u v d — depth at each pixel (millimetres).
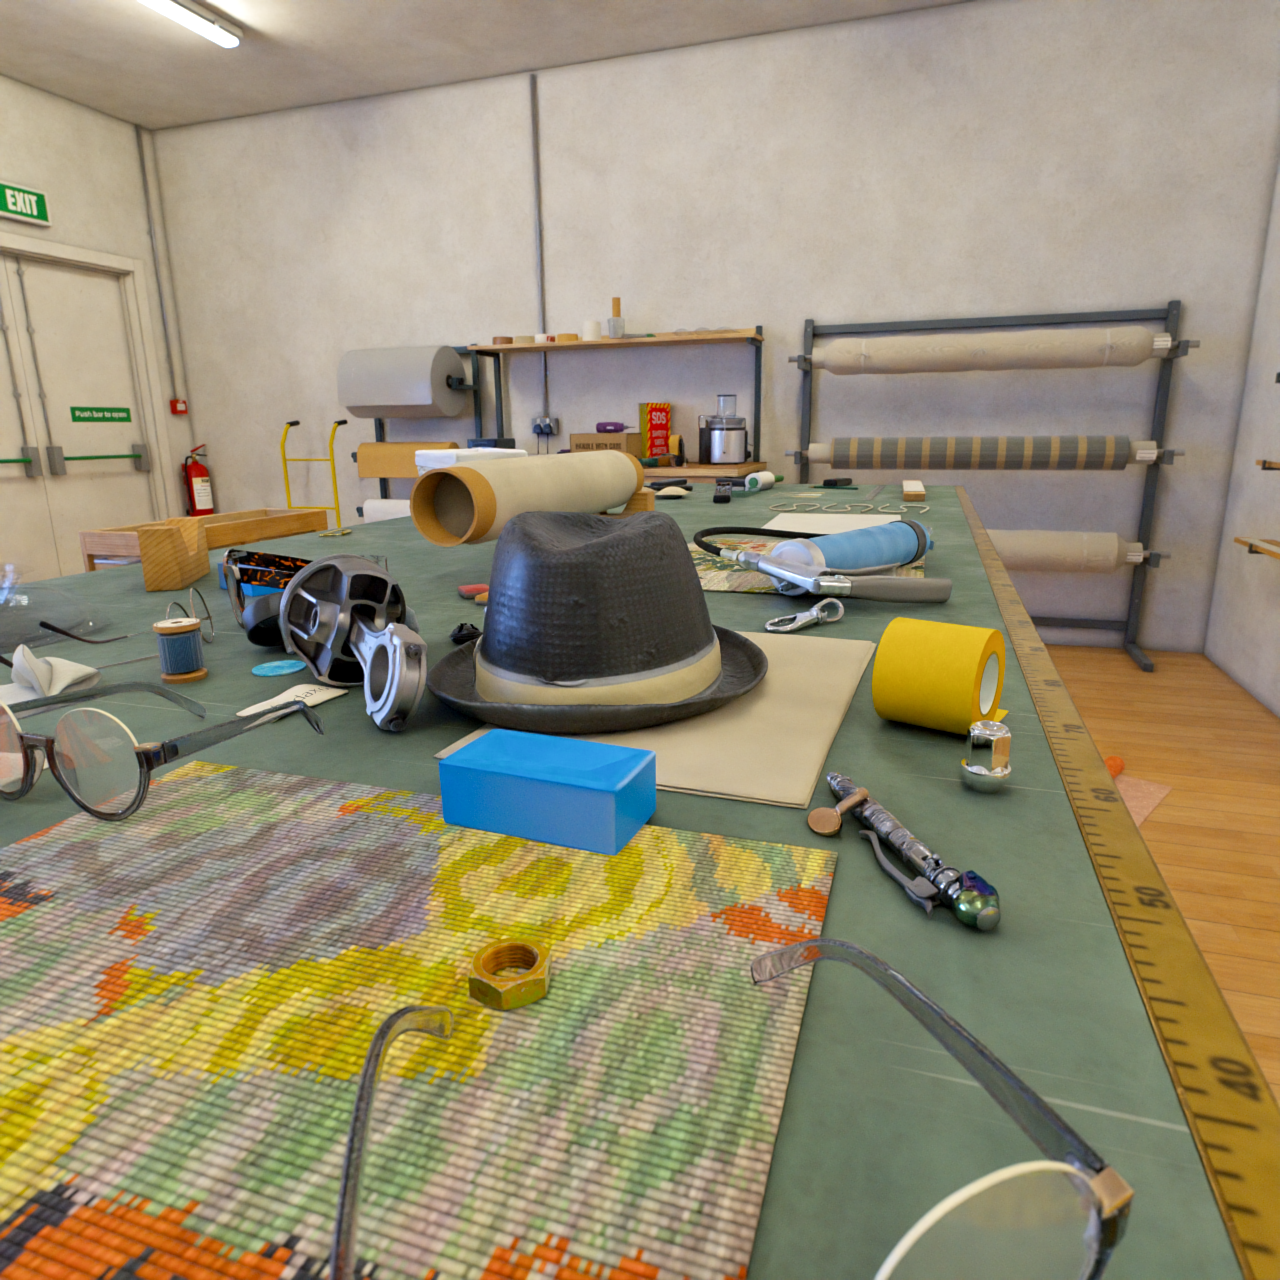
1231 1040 256
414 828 394
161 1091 239
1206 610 3975
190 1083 241
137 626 826
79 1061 250
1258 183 3548
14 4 3638
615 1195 204
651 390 4572
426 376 4493
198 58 4185
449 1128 225
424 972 289
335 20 3816
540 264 4586
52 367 4795
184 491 5588
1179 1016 267
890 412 4214
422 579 1067
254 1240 194
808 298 4213
